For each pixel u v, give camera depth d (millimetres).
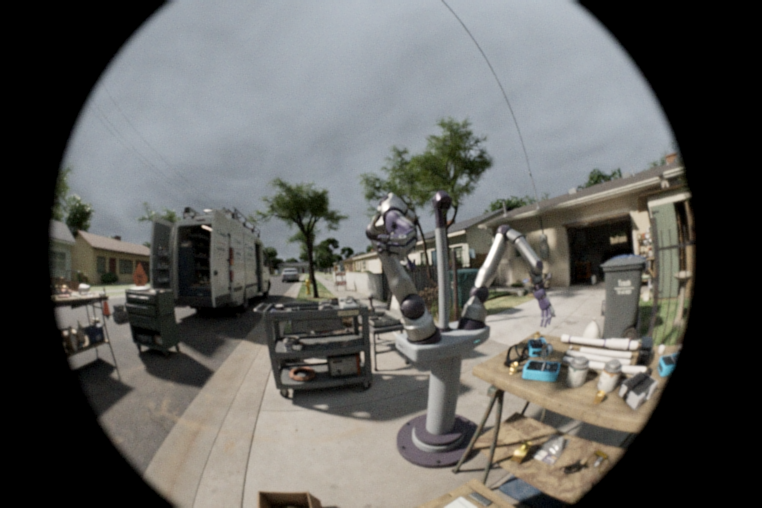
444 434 822
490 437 593
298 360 1972
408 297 873
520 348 681
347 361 1699
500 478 406
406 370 2016
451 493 254
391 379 1842
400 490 508
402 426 1052
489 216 11041
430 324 844
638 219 1989
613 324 1022
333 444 911
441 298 987
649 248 1535
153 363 1217
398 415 1236
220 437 706
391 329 2149
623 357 224
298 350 1579
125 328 1661
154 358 1333
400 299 874
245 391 1409
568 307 2869
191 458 376
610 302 1118
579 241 6456
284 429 999
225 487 296
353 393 1598
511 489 281
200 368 1590
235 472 449
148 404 574
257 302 6945
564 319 2365
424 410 1261
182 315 3717
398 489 517
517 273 7032
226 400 1184
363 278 9292
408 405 1360
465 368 1848
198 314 4127
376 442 940
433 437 815
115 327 1447
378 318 2484
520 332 2468
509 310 3824
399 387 1670
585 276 4797
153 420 456
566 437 324
